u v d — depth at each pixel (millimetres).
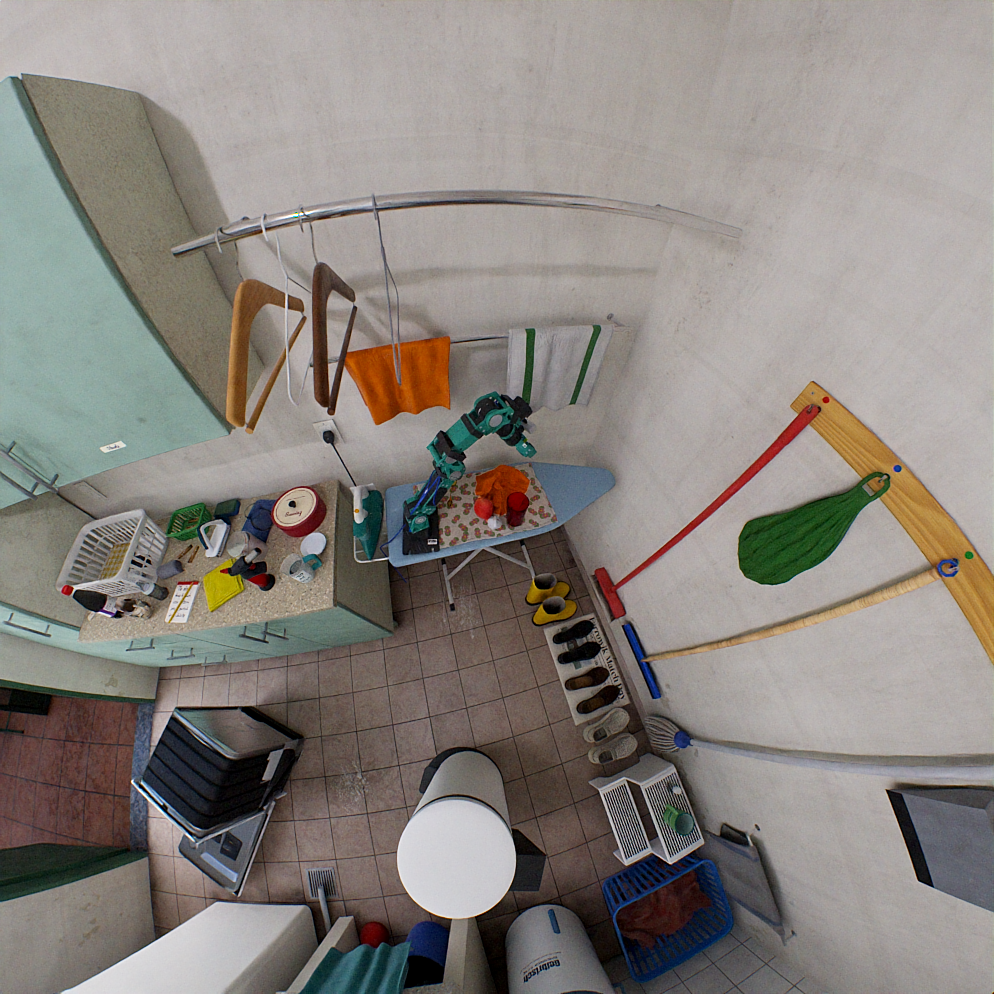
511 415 724
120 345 311
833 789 383
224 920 518
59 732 882
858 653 388
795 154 300
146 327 314
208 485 928
